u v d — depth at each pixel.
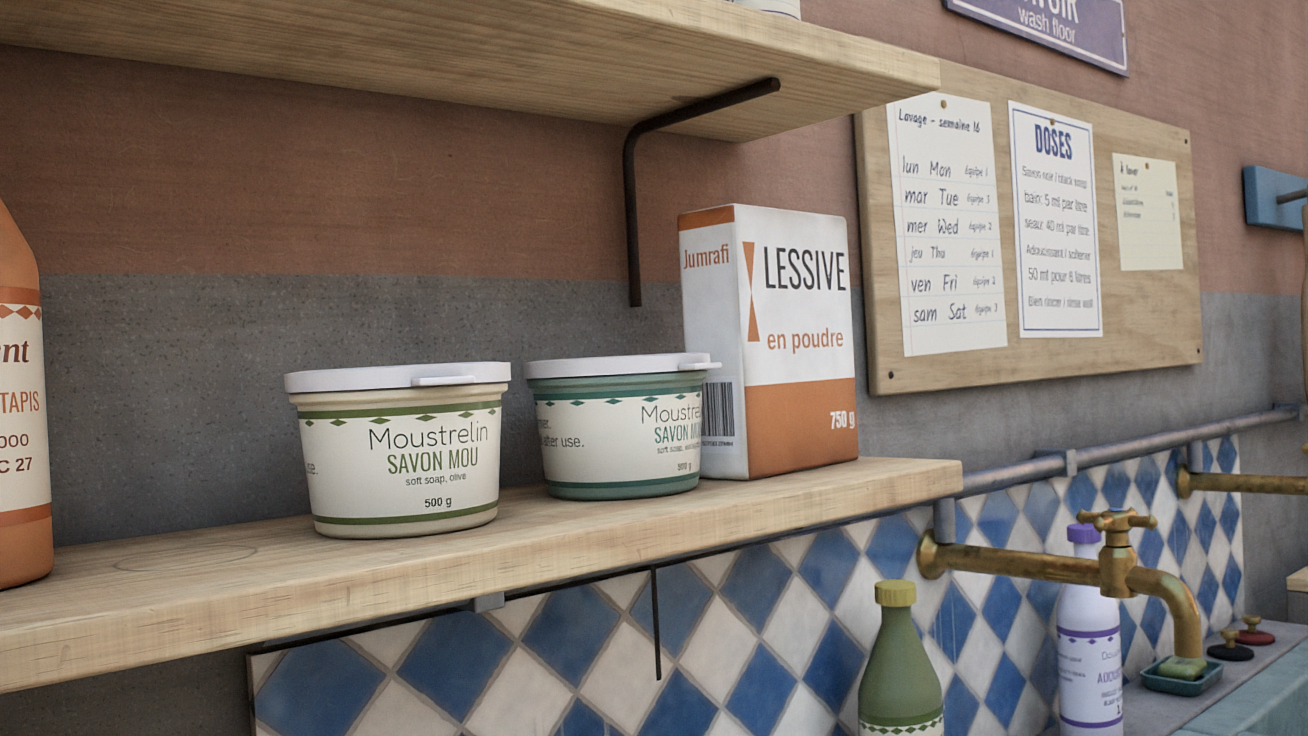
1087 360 1.289
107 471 0.572
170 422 0.595
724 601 0.864
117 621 0.382
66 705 0.553
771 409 0.712
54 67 0.560
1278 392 1.801
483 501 0.550
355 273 0.674
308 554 0.489
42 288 0.553
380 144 0.688
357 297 0.674
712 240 0.706
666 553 0.562
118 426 0.577
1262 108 1.810
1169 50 1.544
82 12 0.501
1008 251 1.173
